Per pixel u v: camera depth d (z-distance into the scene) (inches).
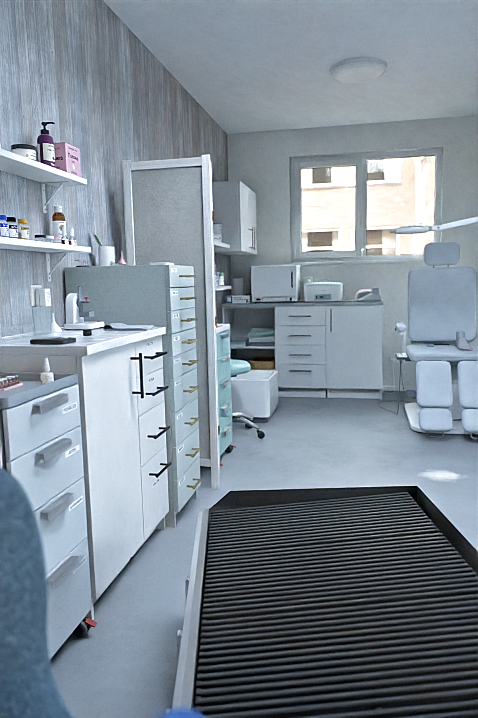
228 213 190.29
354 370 202.30
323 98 177.77
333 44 137.08
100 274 96.87
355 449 144.06
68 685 61.42
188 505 110.29
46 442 61.27
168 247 114.17
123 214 123.68
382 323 198.13
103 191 114.04
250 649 44.86
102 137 113.46
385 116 199.09
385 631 45.68
